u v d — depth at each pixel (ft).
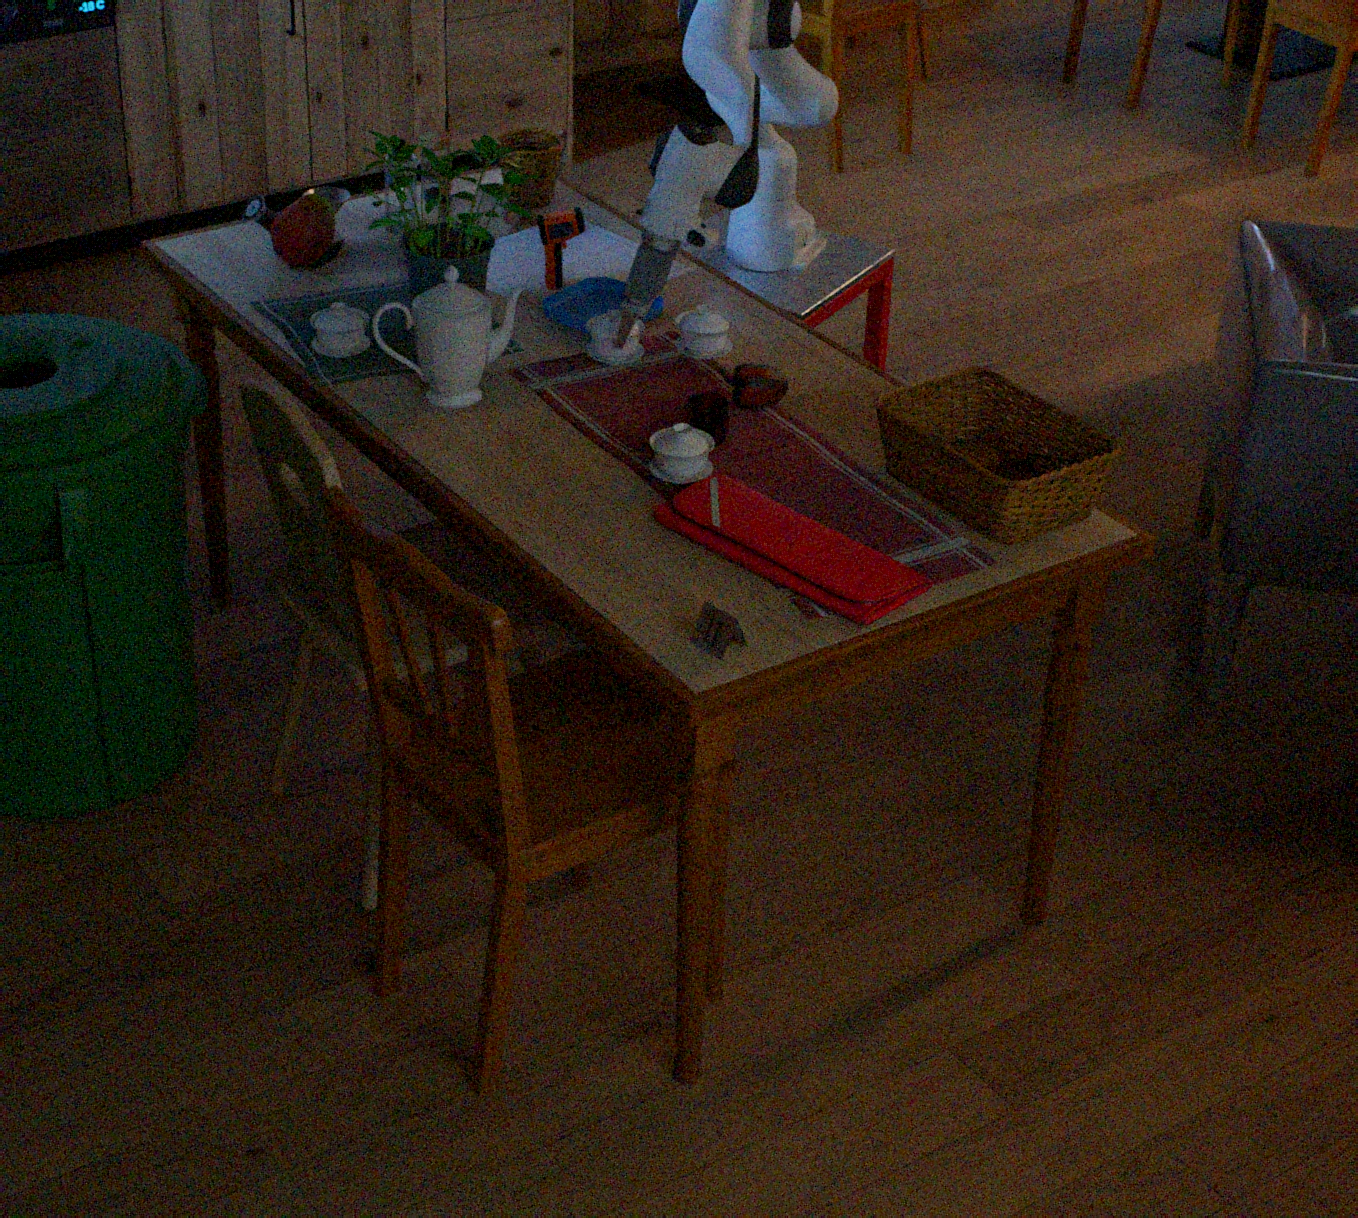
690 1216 10.814
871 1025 11.976
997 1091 11.583
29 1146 11.051
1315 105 24.340
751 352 13.025
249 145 20.064
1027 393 11.831
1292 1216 10.900
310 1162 11.031
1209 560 16.133
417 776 11.201
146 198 19.731
